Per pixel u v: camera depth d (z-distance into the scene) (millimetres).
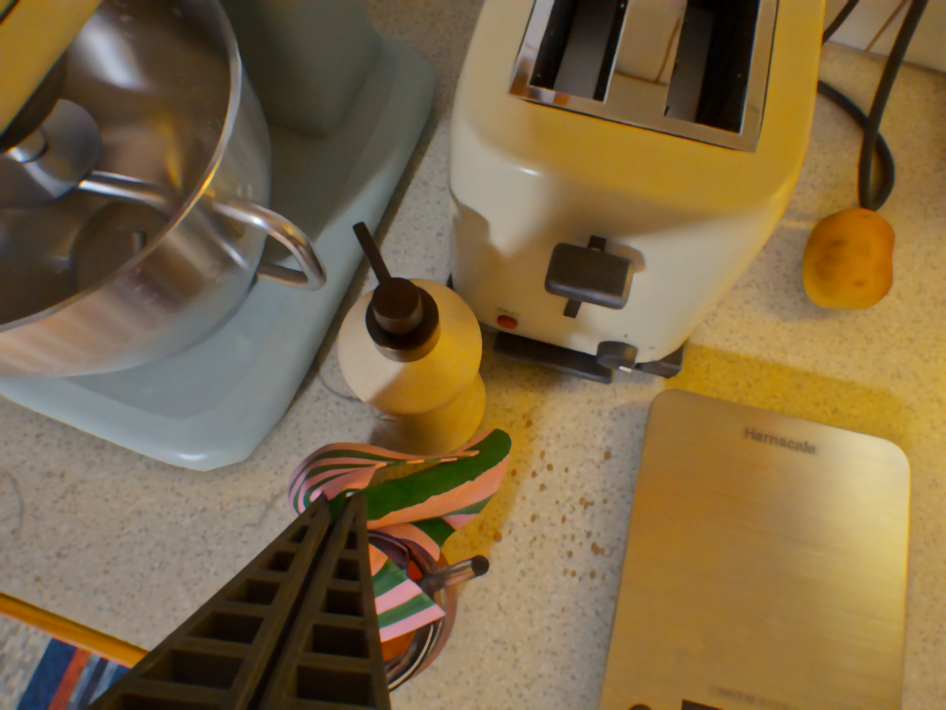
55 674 1141
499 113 255
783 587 349
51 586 365
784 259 442
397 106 438
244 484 386
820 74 497
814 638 341
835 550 356
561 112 255
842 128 480
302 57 370
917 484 393
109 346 260
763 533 358
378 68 446
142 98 367
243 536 376
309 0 352
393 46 455
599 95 269
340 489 166
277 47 361
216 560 371
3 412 398
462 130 257
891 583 351
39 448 391
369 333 255
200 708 106
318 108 408
